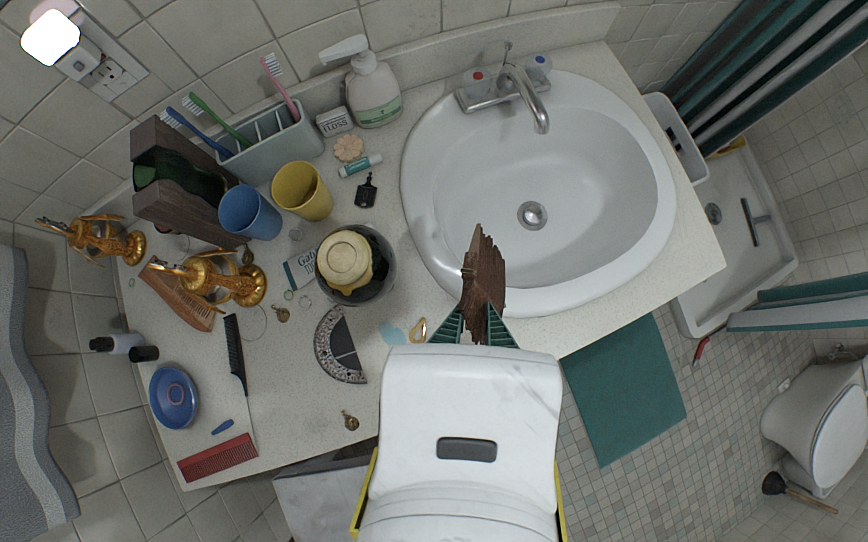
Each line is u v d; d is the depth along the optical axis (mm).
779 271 1263
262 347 461
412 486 115
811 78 476
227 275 372
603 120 525
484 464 112
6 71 156
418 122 502
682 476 1203
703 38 653
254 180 471
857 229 916
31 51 150
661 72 788
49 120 237
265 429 445
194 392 428
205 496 525
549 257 616
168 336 459
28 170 264
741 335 1294
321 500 438
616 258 481
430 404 111
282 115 432
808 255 1217
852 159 847
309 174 444
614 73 537
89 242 360
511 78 439
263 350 461
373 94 428
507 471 112
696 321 1283
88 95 251
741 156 1396
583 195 634
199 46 292
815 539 790
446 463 113
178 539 406
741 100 698
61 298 376
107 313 474
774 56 503
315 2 315
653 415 1237
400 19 393
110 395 418
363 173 499
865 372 871
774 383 1262
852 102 754
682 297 1237
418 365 113
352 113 514
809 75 481
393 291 476
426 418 112
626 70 728
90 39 199
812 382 1120
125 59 245
